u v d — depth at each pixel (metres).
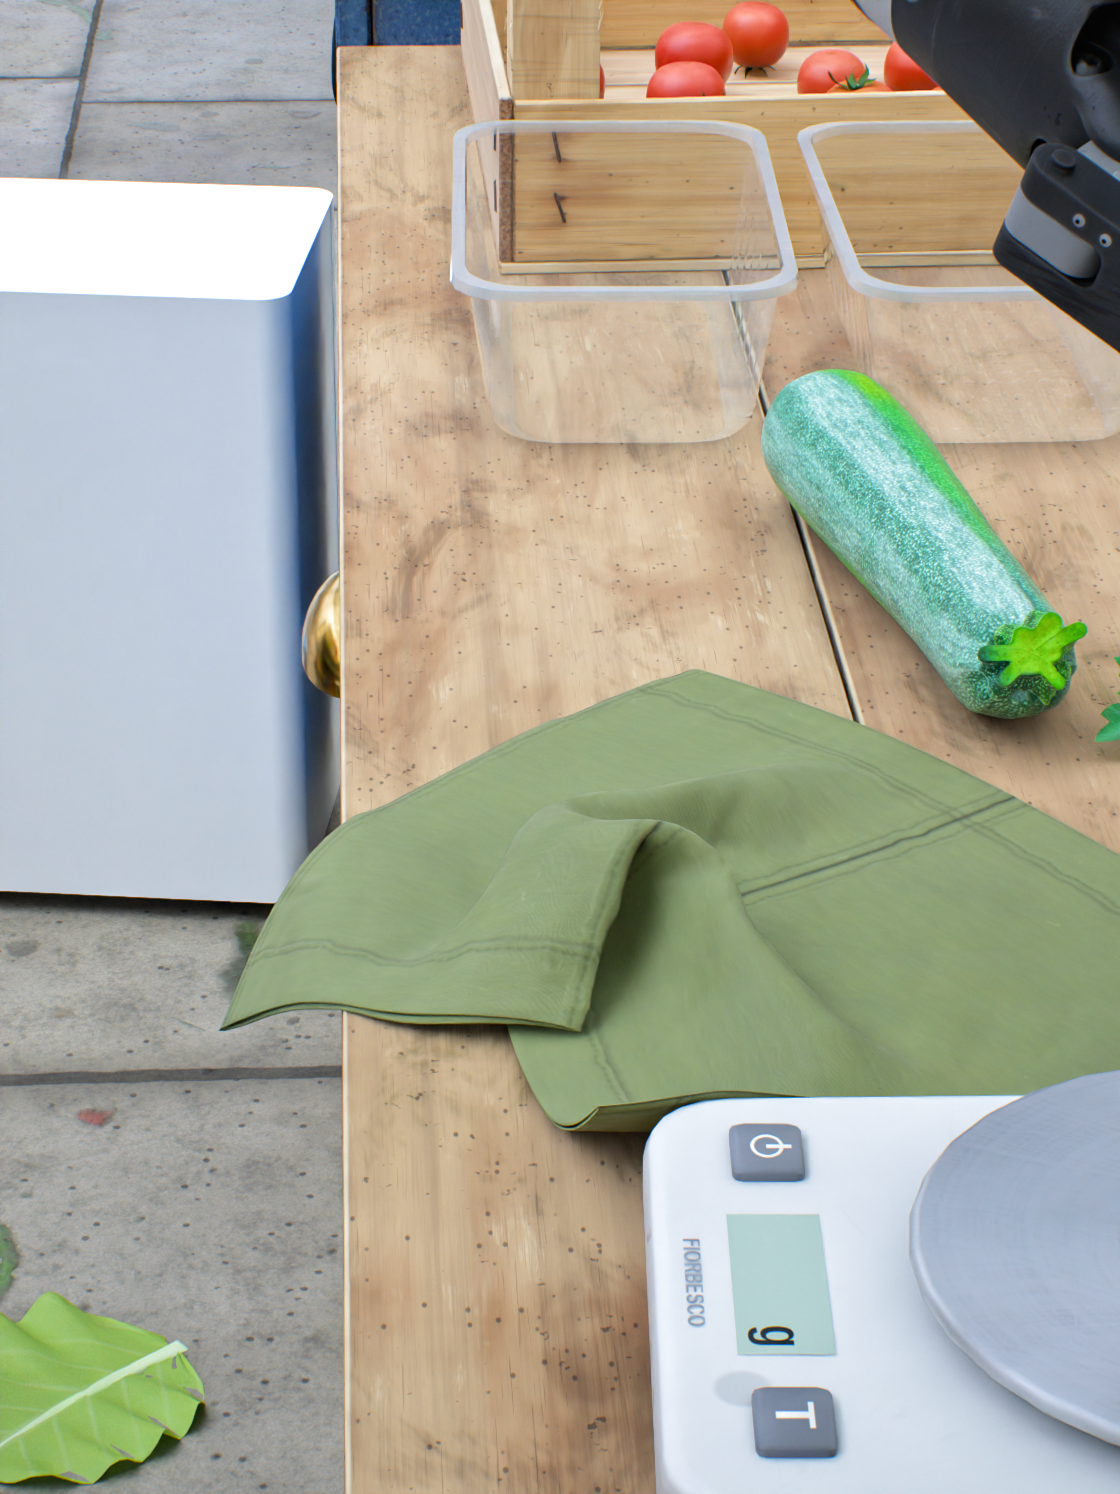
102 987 2.573
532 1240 0.799
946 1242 0.744
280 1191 2.342
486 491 1.184
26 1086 2.455
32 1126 2.410
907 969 0.902
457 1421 0.741
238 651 2.555
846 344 1.309
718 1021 0.866
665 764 1.003
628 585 1.117
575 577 1.122
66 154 4.326
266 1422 2.125
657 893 0.903
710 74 1.490
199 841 2.628
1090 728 1.029
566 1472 0.726
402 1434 0.737
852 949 0.911
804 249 1.378
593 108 1.347
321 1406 2.139
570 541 1.147
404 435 1.227
